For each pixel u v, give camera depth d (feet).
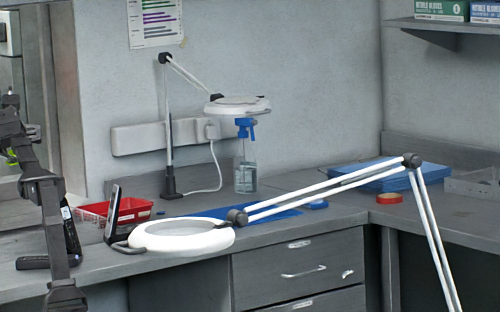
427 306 17.123
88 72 14.917
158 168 15.557
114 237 13.317
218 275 13.807
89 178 15.088
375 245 17.469
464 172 15.984
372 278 17.510
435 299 16.978
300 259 14.034
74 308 11.035
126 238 13.340
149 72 15.336
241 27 15.935
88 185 15.092
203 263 14.010
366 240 17.376
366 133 17.158
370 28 16.983
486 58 15.629
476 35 15.705
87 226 13.513
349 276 14.418
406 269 17.349
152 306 15.020
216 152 15.962
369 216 14.407
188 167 15.667
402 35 16.746
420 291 17.190
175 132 15.447
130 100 15.248
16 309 14.799
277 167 16.470
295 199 15.065
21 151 11.567
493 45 15.507
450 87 16.188
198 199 15.324
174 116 15.587
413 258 17.205
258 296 13.800
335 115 16.853
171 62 15.476
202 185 15.802
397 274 14.489
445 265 9.027
